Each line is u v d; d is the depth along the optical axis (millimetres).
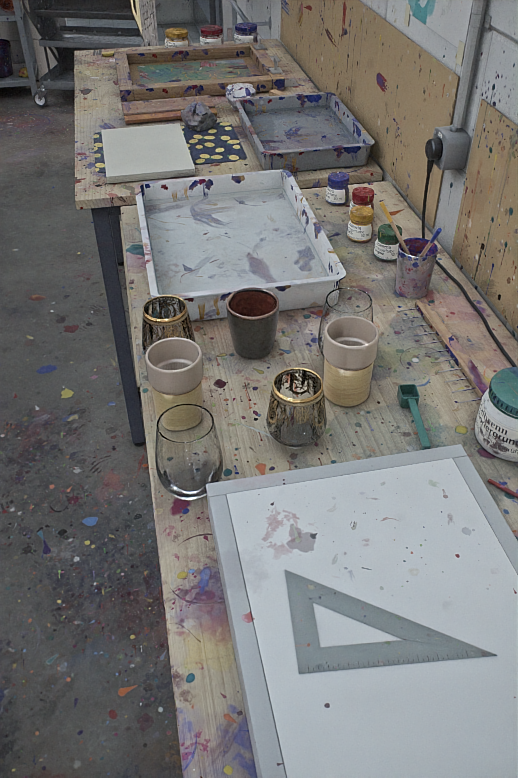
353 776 615
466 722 650
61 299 2811
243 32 2465
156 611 1753
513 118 1132
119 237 2914
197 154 1790
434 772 617
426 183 1355
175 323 1075
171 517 910
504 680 680
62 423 2268
